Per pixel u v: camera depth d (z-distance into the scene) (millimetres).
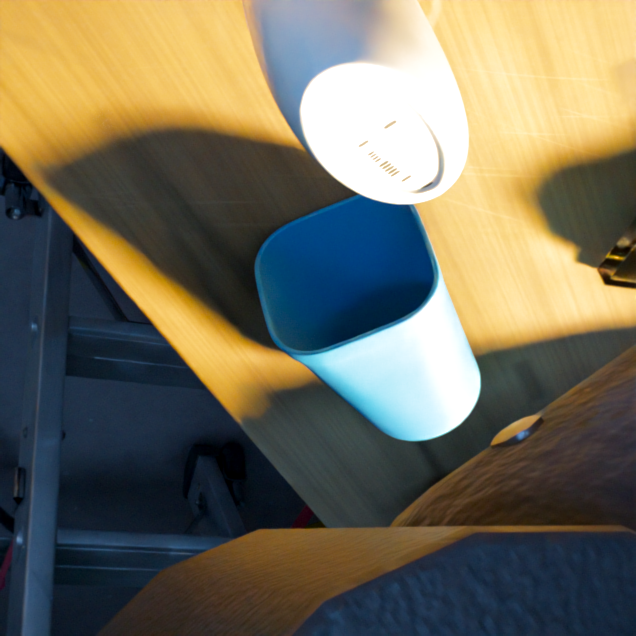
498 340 515
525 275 485
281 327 424
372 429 549
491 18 384
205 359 490
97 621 2459
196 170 411
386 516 611
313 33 233
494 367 529
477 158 430
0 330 1745
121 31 364
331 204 435
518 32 390
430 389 440
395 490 593
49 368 1310
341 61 233
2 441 1946
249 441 2068
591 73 409
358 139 249
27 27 357
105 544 1265
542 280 489
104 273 1693
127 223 424
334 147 248
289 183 423
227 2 362
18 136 387
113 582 1326
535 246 472
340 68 233
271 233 441
